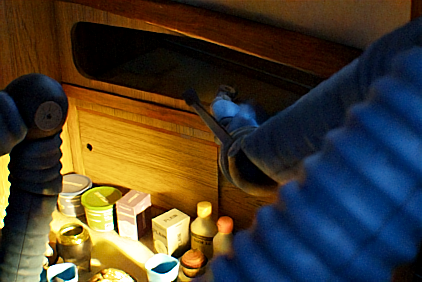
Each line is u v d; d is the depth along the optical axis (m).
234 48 1.072
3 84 1.447
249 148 0.714
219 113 0.936
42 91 0.892
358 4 0.852
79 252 1.373
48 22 1.527
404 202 0.354
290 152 0.629
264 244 0.388
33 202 0.942
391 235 0.361
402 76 0.376
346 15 0.879
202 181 1.487
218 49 1.769
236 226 1.498
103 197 1.579
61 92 0.923
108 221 1.563
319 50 0.926
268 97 1.477
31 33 1.487
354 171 0.366
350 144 0.377
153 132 1.513
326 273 0.369
